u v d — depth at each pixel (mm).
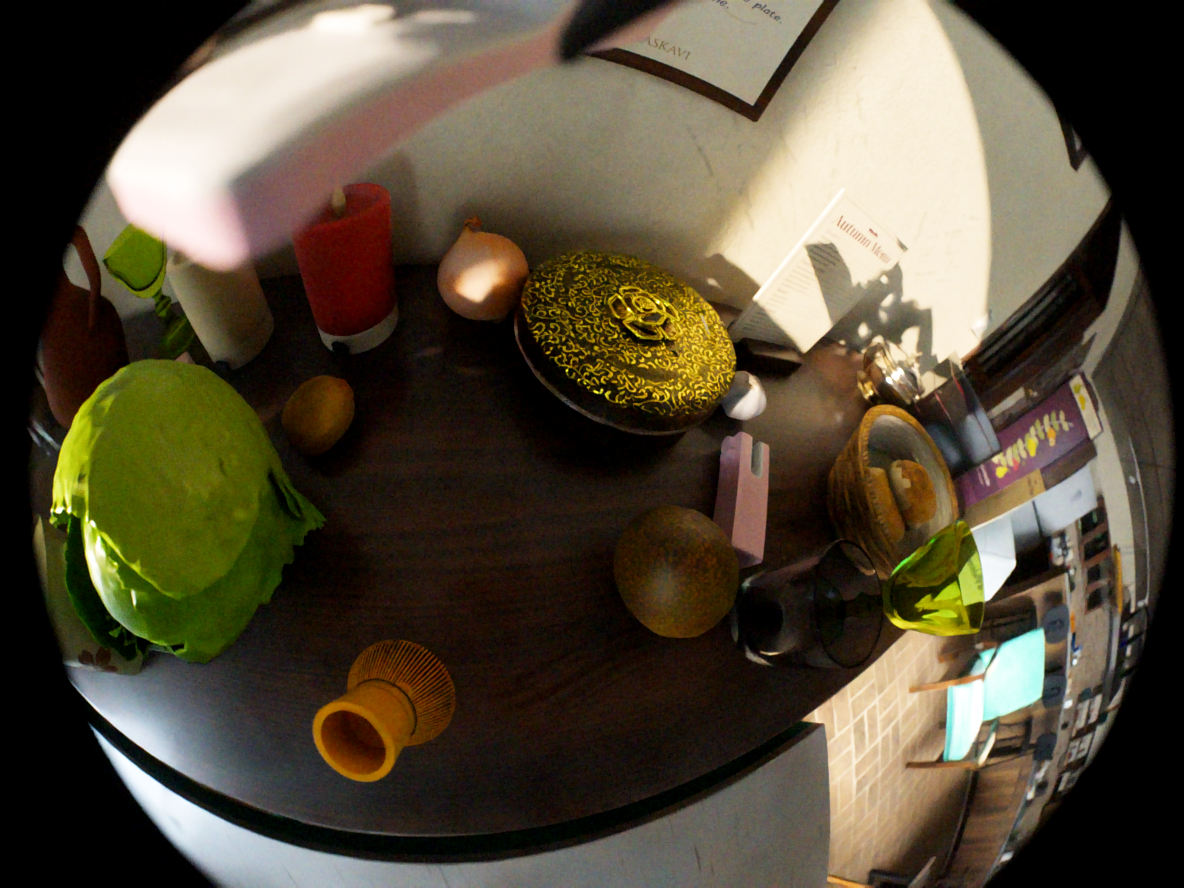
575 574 227
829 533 321
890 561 248
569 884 134
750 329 361
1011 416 1501
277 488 129
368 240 167
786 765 228
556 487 249
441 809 128
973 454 405
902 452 417
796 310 339
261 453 108
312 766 109
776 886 146
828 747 1039
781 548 291
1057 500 1858
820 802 211
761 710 219
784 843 180
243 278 150
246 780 74
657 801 215
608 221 323
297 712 124
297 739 114
